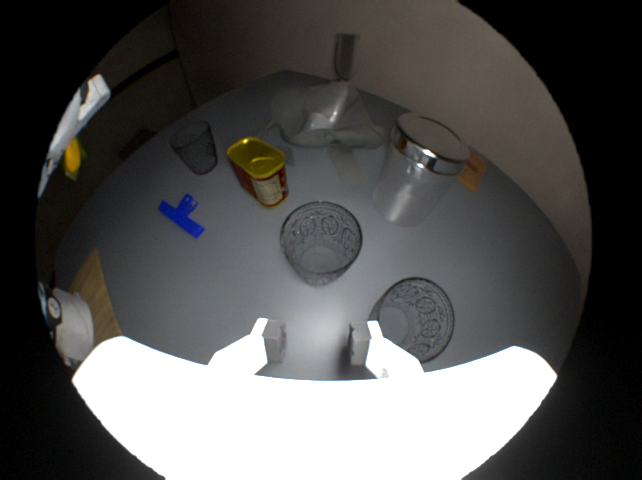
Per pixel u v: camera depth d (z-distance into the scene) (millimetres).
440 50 354
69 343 134
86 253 298
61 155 117
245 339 87
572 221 290
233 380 55
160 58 1049
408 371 65
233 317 257
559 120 164
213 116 502
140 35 624
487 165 411
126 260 293
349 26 460
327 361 231
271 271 287
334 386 55
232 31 721
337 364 229
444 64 385
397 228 318
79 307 203
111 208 356
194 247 305
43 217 668
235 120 479
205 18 671
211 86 1319
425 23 302
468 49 284
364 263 292
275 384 55
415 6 261
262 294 272
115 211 350
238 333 247
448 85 433
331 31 514
